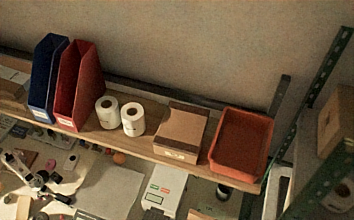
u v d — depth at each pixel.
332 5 0.770
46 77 1.202
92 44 1.114
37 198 1.547
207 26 0.949
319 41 0.856
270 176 1.293
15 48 1.413
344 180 0.799
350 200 0.764
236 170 0.958
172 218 1.456
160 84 1.242
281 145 1.190
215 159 1.077
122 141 1.136
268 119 1.084
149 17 1.003
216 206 1.534
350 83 0.923
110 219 1.441
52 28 1.215
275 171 1.308
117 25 1.080
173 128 1.074
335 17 0.790
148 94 1.321
